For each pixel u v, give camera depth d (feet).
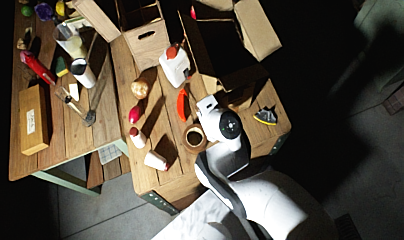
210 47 3.536
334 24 7.722
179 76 3.632
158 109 3.719
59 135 3.884
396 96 6.105
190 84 3.855
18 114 4.082
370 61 6.456
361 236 5.395
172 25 4.242
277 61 7.321
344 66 7.107
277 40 2.656
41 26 4.832
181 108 3.604
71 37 4.324
